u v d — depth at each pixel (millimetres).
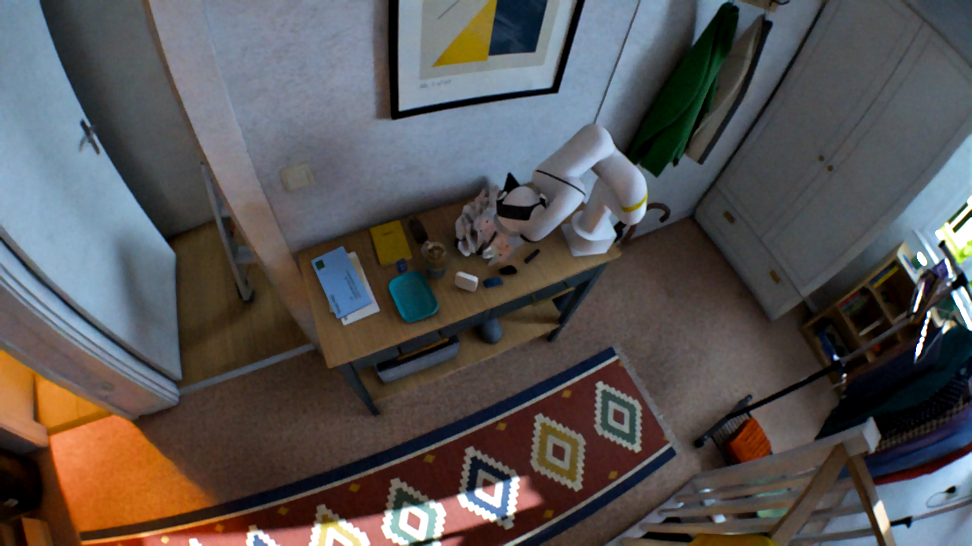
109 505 1030
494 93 1002
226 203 854
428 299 1093
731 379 1956
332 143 898
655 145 1384
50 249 705
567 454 1644
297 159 879
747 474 1241
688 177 2090
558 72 1025
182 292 1759
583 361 1911
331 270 1088
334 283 1067
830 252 1673
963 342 598
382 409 1649
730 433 1773
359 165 1001
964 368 580
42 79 609
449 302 1103
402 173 1105
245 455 1404
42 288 663
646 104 1352
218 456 1366
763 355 2071
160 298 1528
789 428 1810
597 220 1158
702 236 2540
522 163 1327
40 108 626
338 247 1148
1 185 448
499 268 1189
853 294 1798
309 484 1399
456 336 1507
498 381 1804
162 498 1168
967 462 734
